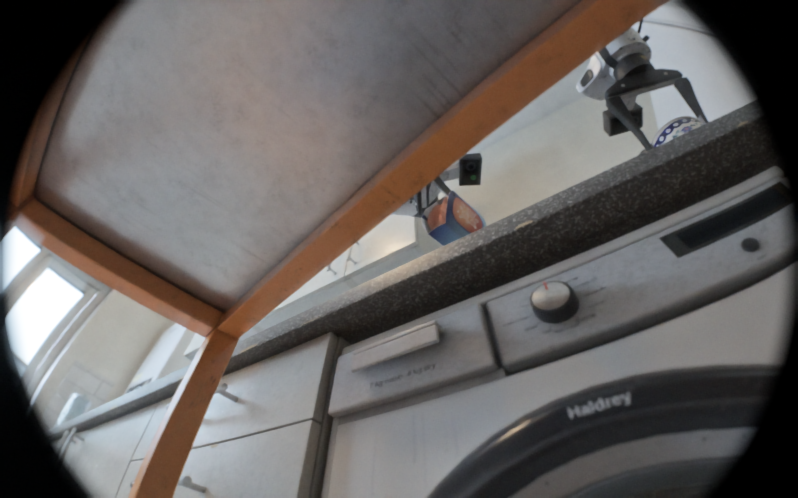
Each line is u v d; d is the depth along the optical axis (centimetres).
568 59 25.7
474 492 22.5
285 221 40.7
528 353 32.9
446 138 30.4
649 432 19.6
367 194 34.2
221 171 36.4
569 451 21.4
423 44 28.5
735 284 26.2
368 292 47.9
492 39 28.0
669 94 95.3
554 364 30.9
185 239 42.5
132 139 33.7
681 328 26.4
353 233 37.3
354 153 35.1
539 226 39.3
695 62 73.7
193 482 43.5
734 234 28.3
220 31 27.4
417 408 35.8
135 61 28.5
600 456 20.6
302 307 132.3
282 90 31.0
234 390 55.0
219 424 50.3
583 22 23.8
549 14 26.5
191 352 154.5
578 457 21.1
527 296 37.8
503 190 163.4
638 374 23.6
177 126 33.0
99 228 41.3
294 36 28.0
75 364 163.7
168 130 33.2
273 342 54.3
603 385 23.9
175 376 65.8
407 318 50.1
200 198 38.6
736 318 24.0
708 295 27.1
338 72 30.0
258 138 34.1
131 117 32.1
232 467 41.6
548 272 38.8
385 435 35.5
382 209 35.3
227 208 39.5
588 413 22.2
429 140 30.5
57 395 147.5
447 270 43.9
